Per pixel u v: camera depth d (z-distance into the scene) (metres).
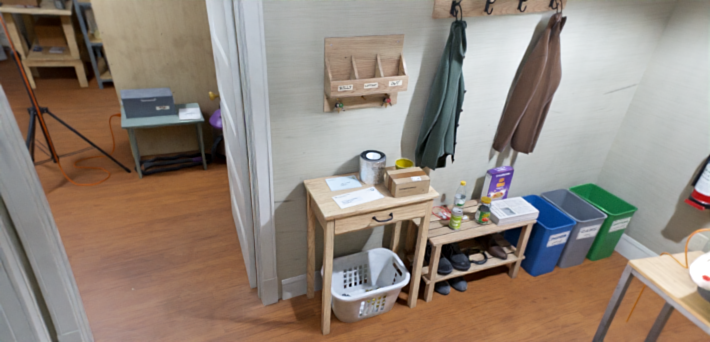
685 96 2.771
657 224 3.026
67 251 2.960
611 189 3.262
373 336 2.492
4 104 1.727
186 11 3.606
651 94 2.931
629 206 3.075
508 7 2.286
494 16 2.302
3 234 1.796
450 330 2.565
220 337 2.440
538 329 2.627
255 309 2.607
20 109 4.637
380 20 2.063
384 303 2.652
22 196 1.840
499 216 2.659
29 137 3.288
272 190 2.256
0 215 1.854
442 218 2.693
